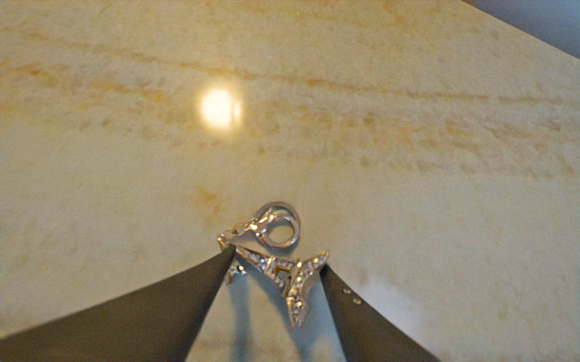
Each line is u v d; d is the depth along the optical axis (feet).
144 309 0.230
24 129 0.603
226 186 0.586
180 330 0.218
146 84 0.680
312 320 0.493
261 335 0.477
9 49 0.691
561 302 0.541
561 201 0.636
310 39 0.794
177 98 0.670
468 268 0.554
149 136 0.621
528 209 0.621
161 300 0.249
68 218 0.532
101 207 0.546
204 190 0.578
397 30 0.841
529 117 0.737
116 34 0.741
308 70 0.743
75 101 0.643
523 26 1.332
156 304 0.241
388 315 0.506
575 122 0.742
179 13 0.795
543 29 1.291
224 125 0.649
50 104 0.634
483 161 0.665
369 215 0.584
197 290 0.283
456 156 0.665
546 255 0.579
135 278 0.498
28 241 0.509
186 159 0.604
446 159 0.659
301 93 0.708
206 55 0.736
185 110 0.658
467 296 0.531
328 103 0.701
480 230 0.590
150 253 0.518
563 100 0.774
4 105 0.624
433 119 0.707
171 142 0.619
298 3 0.857
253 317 0.487
